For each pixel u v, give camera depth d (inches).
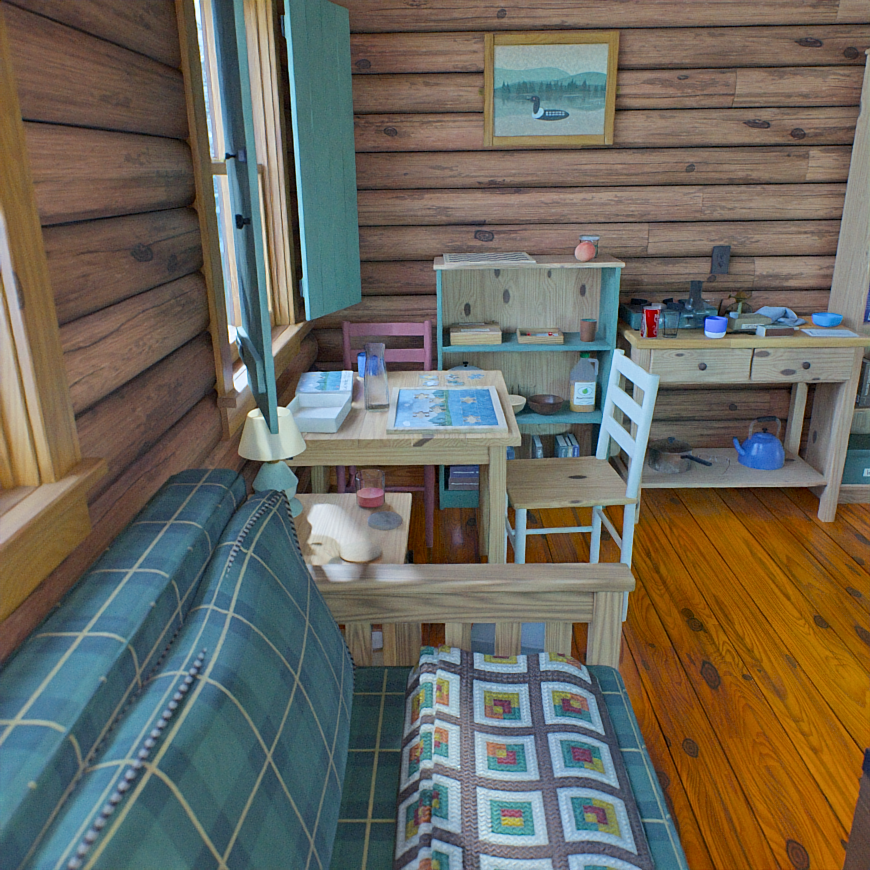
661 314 123.01
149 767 31.86
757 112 125.26
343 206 118.94
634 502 94.98
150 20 60.21
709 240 131.46
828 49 121.68
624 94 124.15
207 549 49.14
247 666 40.93
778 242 131.22
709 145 127.44
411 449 86.74
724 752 78.23
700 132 125.96
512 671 59.58
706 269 133.06
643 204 129.77
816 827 69.09
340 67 113.62
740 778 74.75
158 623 40.68
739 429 142.69
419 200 130.08
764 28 121.55
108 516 52.89
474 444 84.35
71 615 38.84
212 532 50.33
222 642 41.20
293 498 78.98
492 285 133.47
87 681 34.08
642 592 107.78
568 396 139.86
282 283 110.52
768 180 129.02
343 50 113.93
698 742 79.51
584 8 120.21
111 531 52.85
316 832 42.23
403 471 145.29
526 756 51.79
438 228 132.10
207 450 74.41
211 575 46.76
